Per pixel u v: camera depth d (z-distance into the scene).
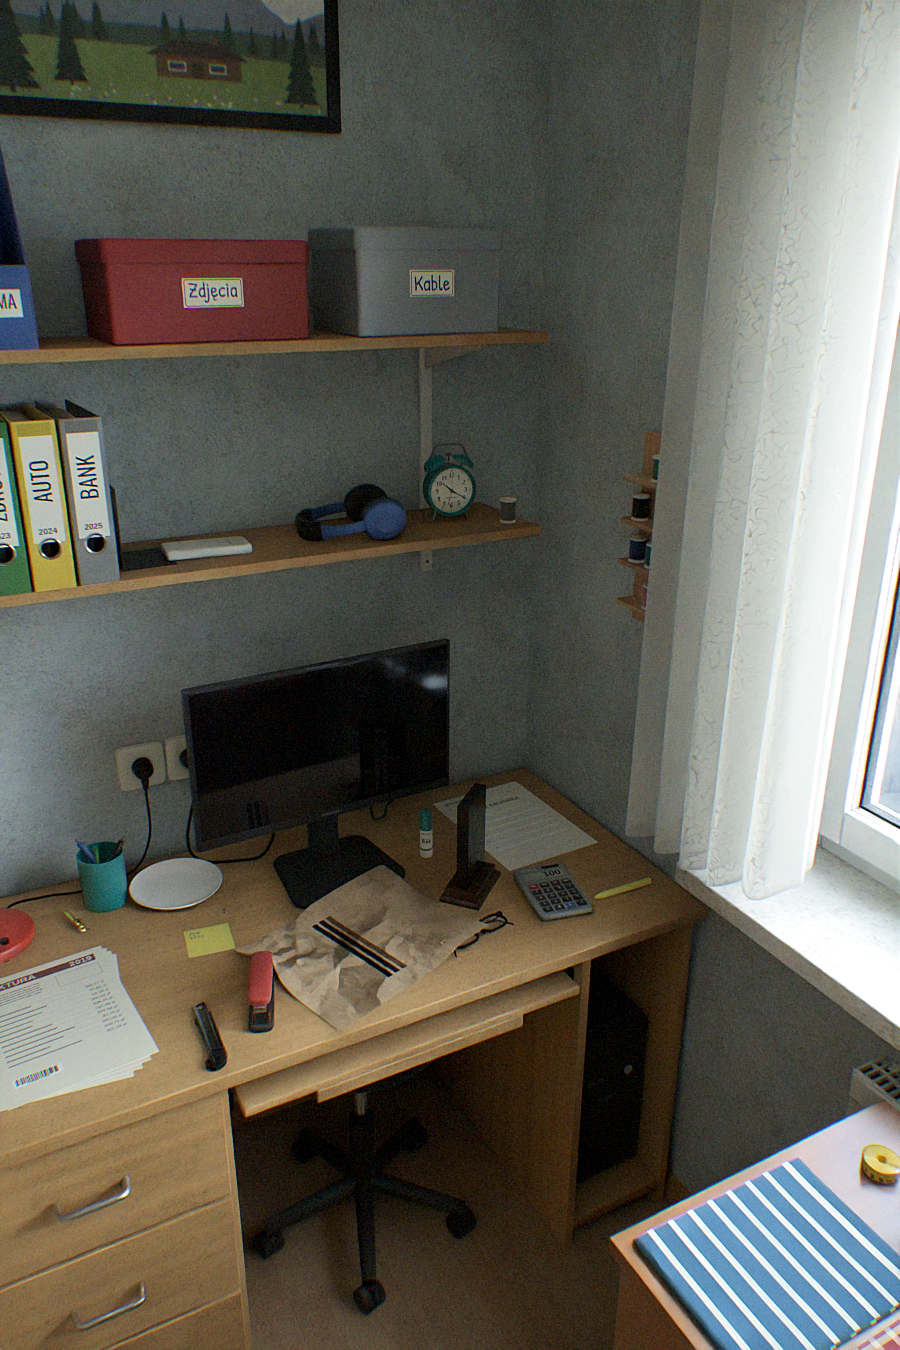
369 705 1.889
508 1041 2.122
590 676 2.112
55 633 1.806
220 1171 1.550
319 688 1.825
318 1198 2.053
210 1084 1.472
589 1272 2.013
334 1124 2.352
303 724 1.832
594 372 1.928
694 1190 2.100
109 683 1.881
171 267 1.485
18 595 1.524
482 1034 1.719
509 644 2.278
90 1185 1.447
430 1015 1.631
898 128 1.202
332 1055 1.637
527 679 2.334
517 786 2.285
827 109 1.394
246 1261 2.032
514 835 2.092
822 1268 1.175
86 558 1.552
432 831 2.108
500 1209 2.145
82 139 1.580
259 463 1.877
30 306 1.409
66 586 1.552
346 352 1.885
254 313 1.561
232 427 1.833
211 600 1.920
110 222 1.635
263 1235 2.031
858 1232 1.220
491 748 2.351
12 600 1.522
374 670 1.870
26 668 1.802
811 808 1.567
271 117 1.677
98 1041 1.539
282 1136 2.319
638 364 1.814
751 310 1.516
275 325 1.582
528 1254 2.048
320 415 1.902
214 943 1.762
